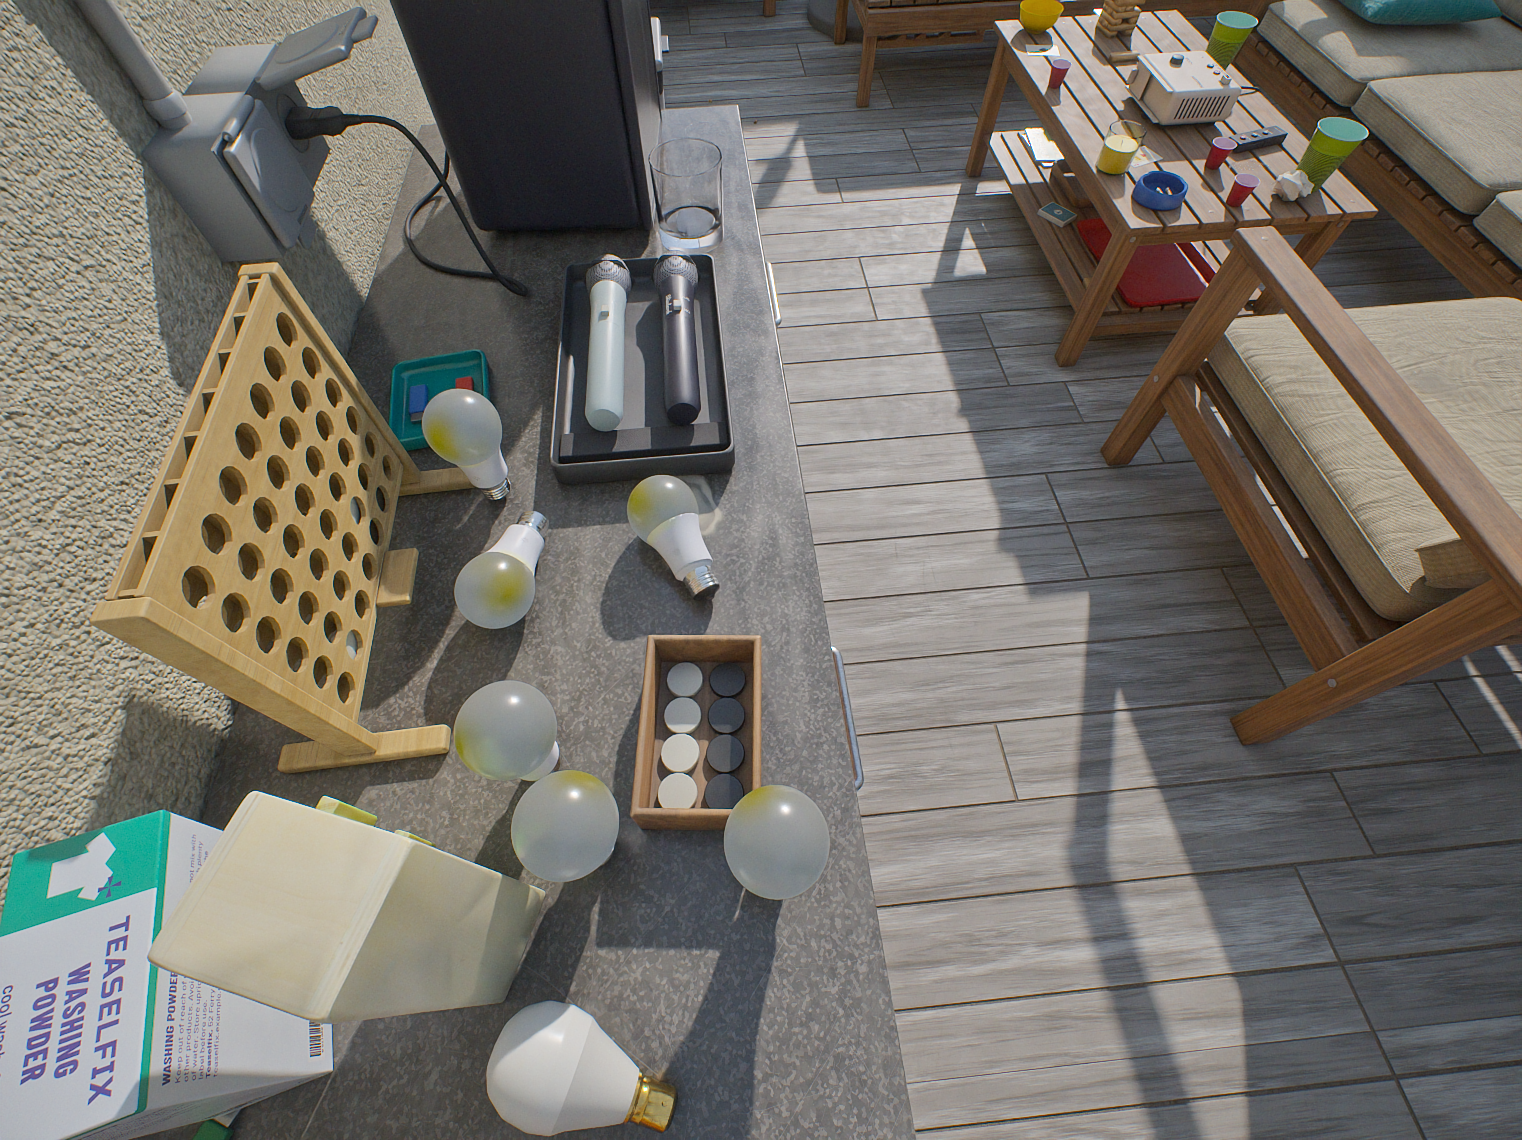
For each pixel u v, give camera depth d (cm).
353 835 27.2
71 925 29.0
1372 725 130.3
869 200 225.4
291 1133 38.6
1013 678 136.5
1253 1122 99.7
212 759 50.2
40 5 41.8
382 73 88.9
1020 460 166.0
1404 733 129.3
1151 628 141.8
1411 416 94.7
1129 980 109.2
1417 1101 100.6
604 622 55.4
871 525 156.6
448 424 51.9
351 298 76.0
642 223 81.5
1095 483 161.9
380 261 81.3
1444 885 115.6
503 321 75.2
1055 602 145.3
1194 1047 104.5
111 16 44.8
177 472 35.4
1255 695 133.8
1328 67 192.7
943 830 121.6
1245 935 112.2
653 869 45.6
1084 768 126.9
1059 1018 106.7
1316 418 118.8
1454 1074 102.2
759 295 76.8
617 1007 41.5
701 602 56.2
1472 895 114.8
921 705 133.8
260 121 52.9
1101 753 128.3
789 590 56.6
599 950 43.1
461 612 52.2
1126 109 171.4
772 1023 41.0
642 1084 37.5
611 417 62.5
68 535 40.7
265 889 26.2
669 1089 37.9
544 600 56.5
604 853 37.4
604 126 71.8
